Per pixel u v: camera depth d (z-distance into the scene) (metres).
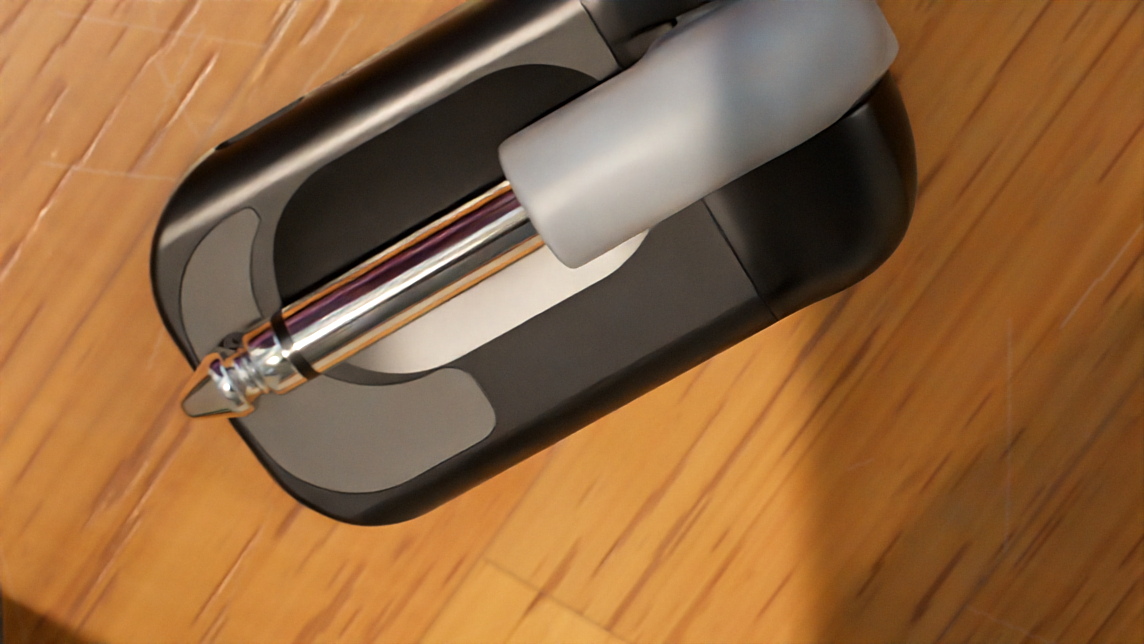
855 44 0.226
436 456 0.244
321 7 0.239
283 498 0.254
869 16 0.229
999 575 0.267
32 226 0.242
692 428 0.258
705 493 0.260
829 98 0.225
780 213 0.237
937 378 0.259
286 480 0.244
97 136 0.241
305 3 0.239
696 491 0.260
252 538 0.255
